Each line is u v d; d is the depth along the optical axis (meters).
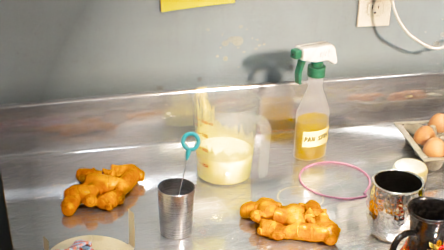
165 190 1.599
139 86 1.860
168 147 1.867
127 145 1.855
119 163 1.796
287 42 1.929
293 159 1.867
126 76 1.840
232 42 1.887
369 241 1.637
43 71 1.775
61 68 1.785
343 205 1.733
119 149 1.844
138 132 1.854
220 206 1.694
